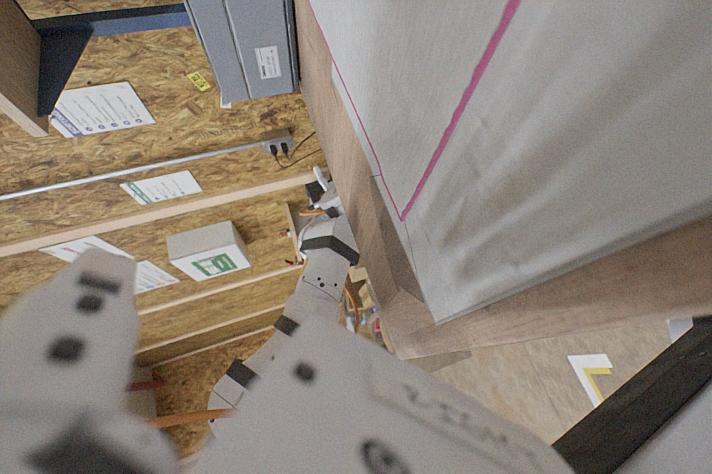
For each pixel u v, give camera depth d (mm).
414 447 53
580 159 110
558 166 119
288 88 610
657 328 1003
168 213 1342
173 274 1936
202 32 467
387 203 320
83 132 896
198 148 1102
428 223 242
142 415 3794
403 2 188
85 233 1271
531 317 159
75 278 65
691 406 252
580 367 1349
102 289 69
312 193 1260
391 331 461
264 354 438
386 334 2301
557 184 122
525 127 129
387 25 214
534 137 126
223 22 465
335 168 526
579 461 260
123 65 777
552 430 1649
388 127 261
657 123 86
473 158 168
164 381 4249
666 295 97
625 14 86
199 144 1087
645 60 85
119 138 957
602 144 102
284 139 1143
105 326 53
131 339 56
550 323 147
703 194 81
